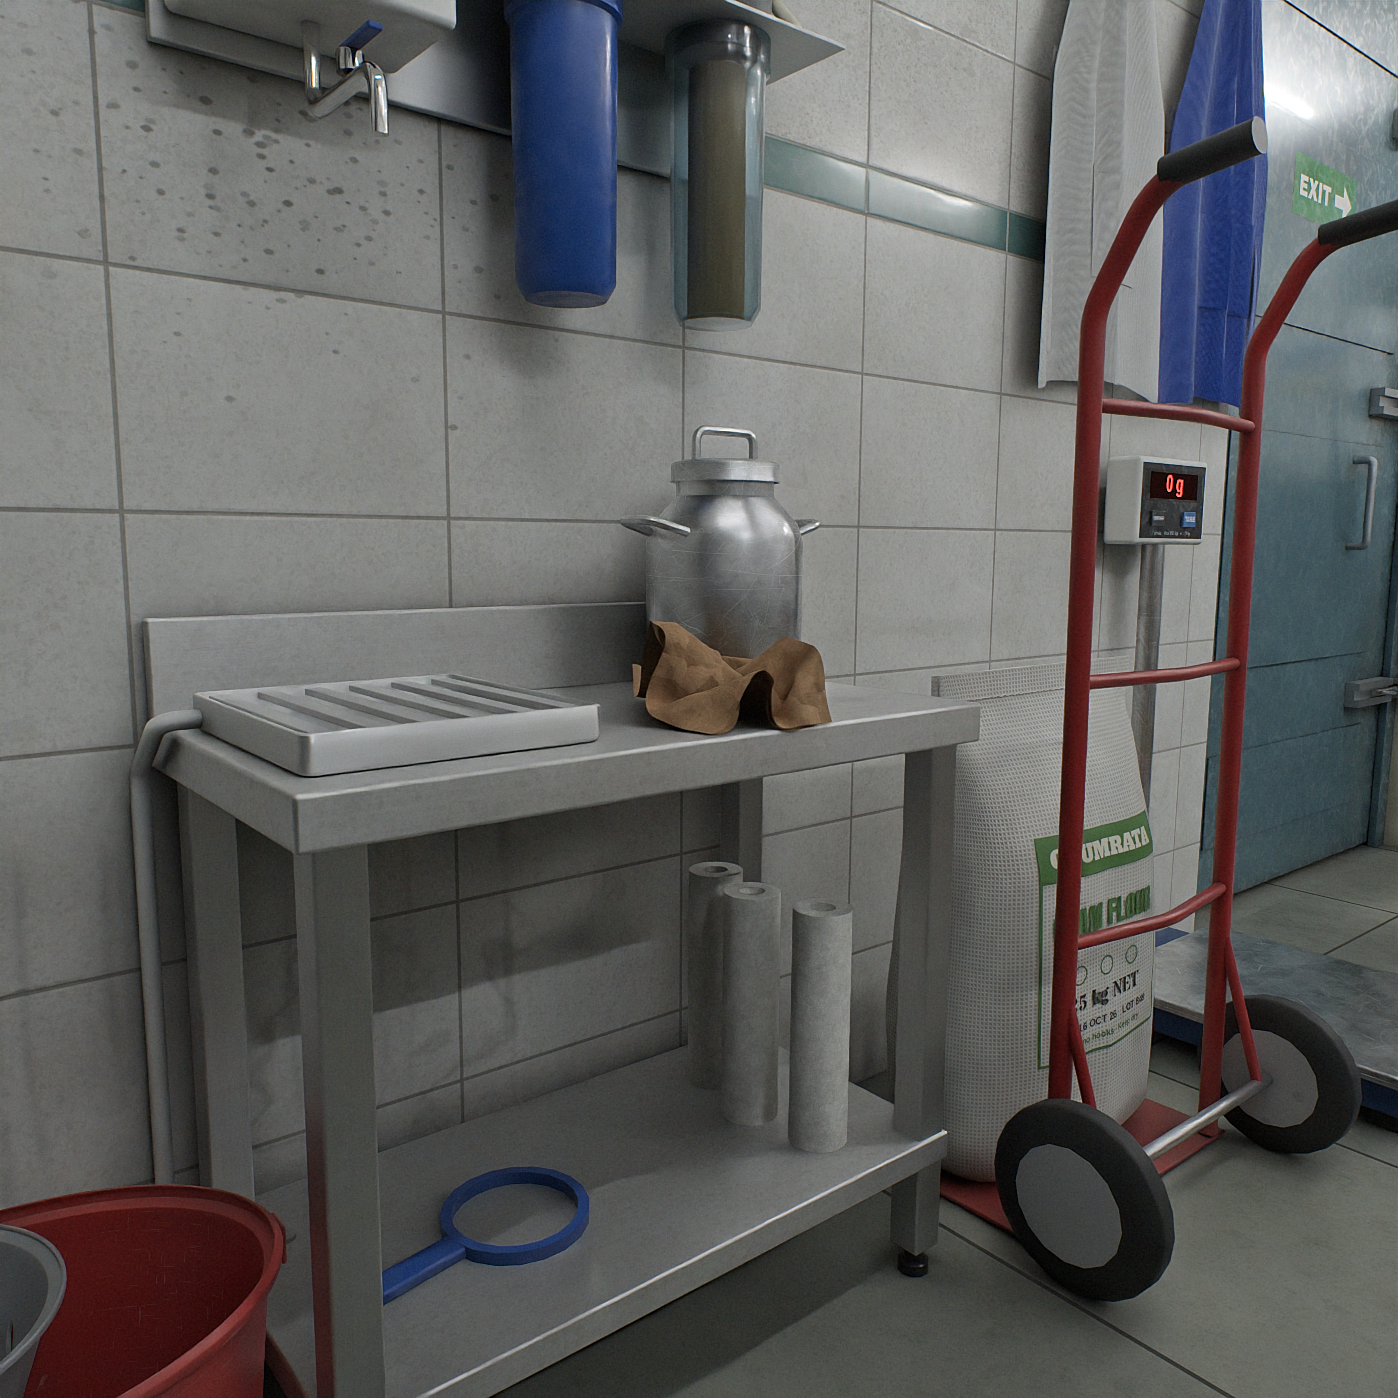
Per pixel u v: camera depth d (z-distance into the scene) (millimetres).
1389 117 2553
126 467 941
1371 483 2593
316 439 1038
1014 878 1285
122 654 955
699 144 1165
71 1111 969
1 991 925
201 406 973
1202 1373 1062
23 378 888
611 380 1234
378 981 1137
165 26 911
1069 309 1678
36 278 886
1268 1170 1408
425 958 1167
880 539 1535
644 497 1279
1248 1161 1429
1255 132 989
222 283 973
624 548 1269
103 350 921
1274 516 2402
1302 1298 1169
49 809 933
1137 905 1412
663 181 1248
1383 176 2557
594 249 1052
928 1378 1053
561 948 1274
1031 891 1292
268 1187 1087
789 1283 1187
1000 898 1285
